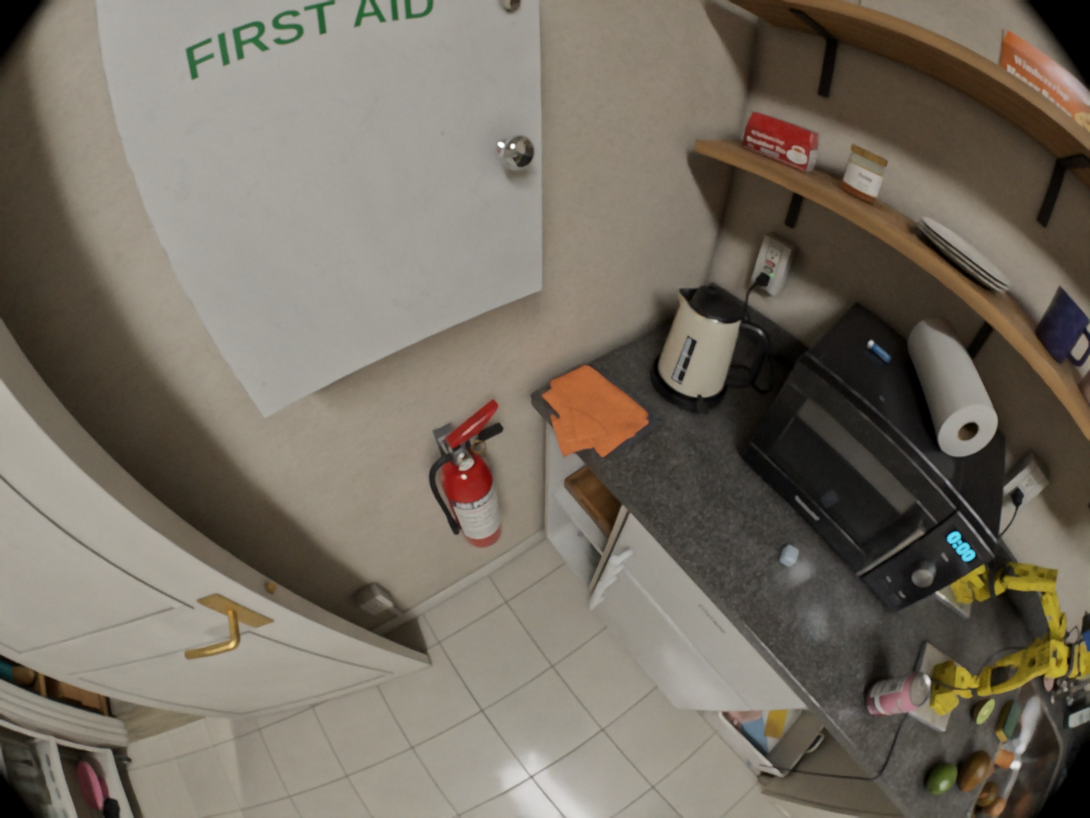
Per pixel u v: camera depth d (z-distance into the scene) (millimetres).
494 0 202
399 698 1125
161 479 415
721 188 769
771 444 614
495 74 257
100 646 306
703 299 672
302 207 249
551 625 1322
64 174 130
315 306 312
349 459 655
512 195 358
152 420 365
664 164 628
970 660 340
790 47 442
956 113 248
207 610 390
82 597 238
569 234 625
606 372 851
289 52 158
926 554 375
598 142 523
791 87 505
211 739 861
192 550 319
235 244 230
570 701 1134
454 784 924
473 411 781
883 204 470
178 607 349
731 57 504
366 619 1114
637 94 489
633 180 617
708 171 705
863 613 478
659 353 872
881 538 454
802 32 397
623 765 965
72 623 243
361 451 662
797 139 476
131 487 246
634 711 1096
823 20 279
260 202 223
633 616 985
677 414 784
